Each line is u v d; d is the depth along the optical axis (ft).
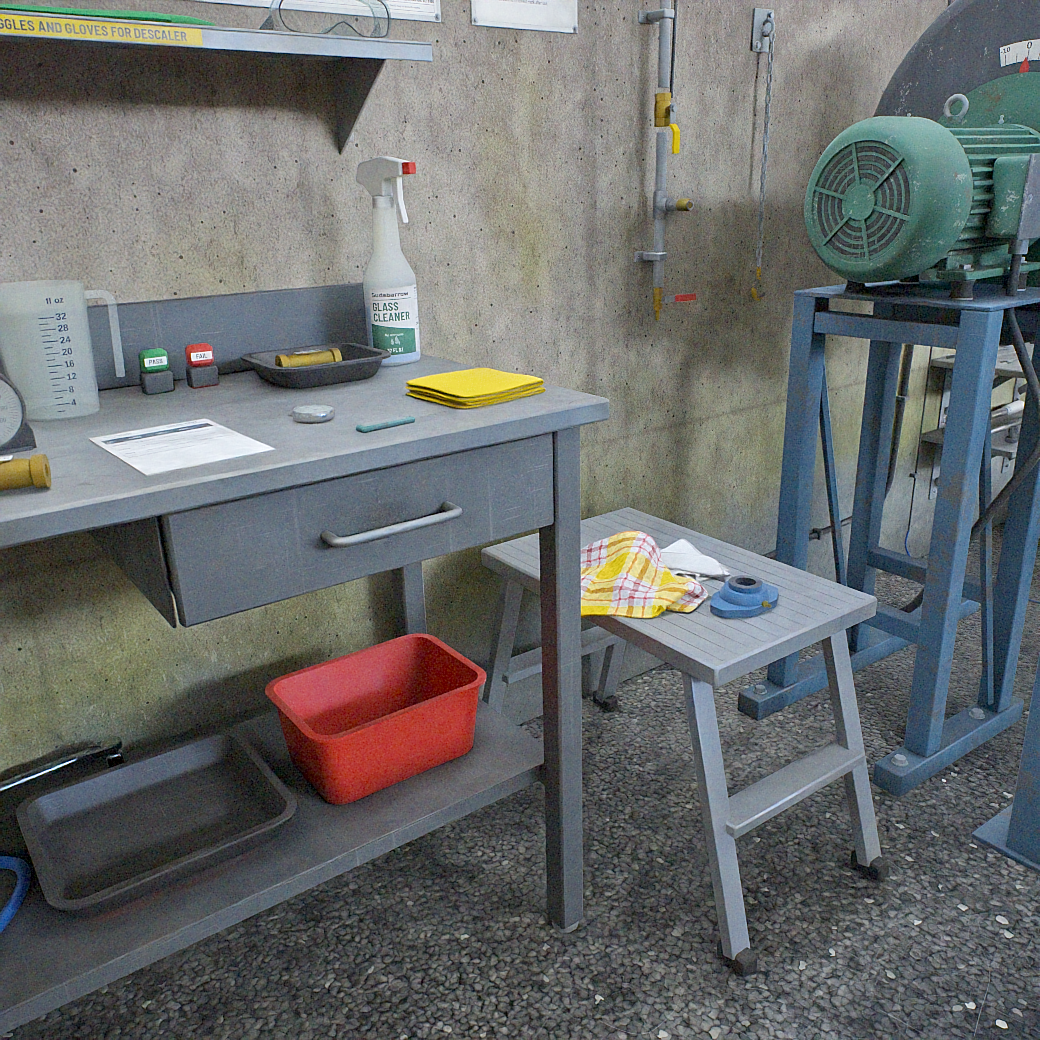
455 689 4.660
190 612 3.245
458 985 4.701
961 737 6.345
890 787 6.040
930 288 6.028
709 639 4.586
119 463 3.278
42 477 2.960
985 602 6.198
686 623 4.767
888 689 7.271
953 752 6.306
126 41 3.649
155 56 4.364
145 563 3.427
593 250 6.159
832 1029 4.408
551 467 4.040
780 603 4.951
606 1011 4.531
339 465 3.362
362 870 5.507
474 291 5.704
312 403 4.115
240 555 3.299
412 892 5.324
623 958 4.834
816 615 4.814
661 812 5.932
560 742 4.575
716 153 6.575
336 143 4.967
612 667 6.908
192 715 5.337
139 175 4.453
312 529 3.439
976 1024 4.418
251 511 3.280
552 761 4.662
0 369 4.227
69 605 4.778
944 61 6.275
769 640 4.568
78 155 4.285
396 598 5.727
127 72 4.314
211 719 5.414
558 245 5.983
